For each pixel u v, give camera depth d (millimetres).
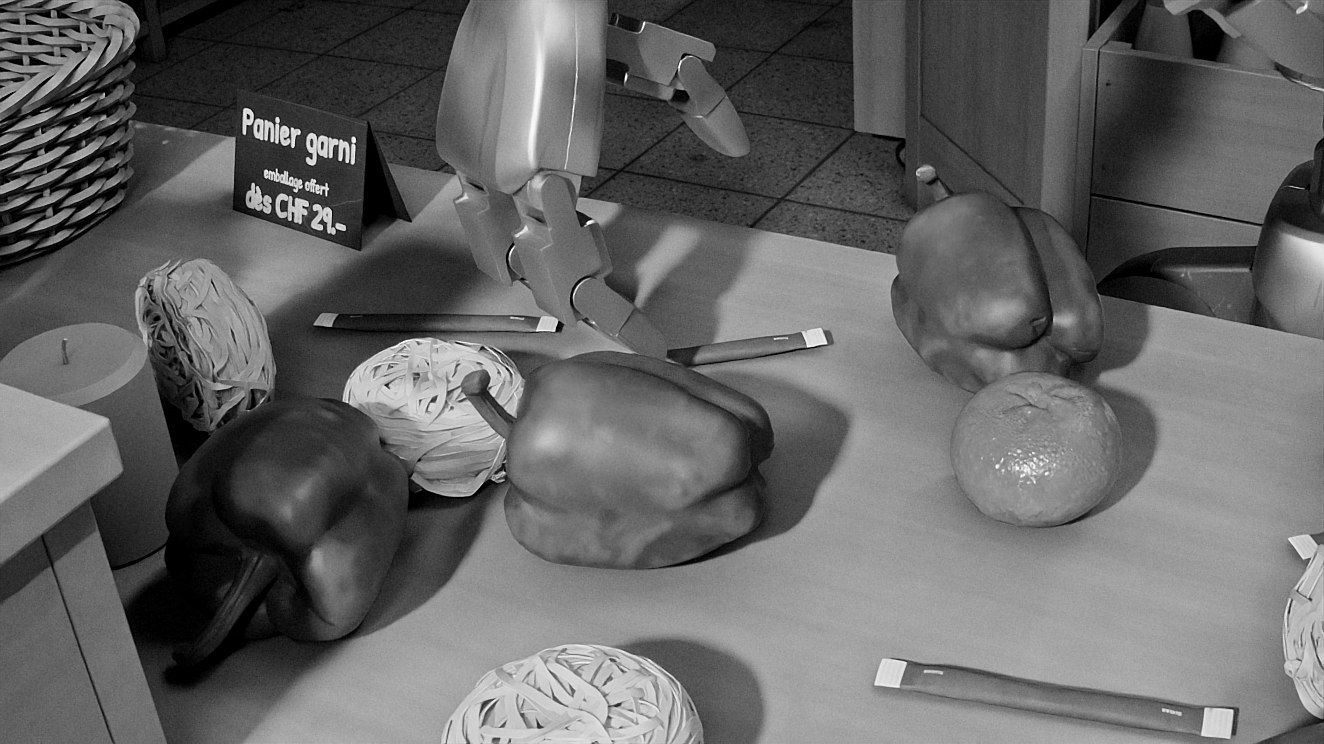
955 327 608
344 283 767
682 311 720
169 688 526
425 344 626
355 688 521
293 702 517
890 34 2474
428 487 600
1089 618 525
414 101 3058
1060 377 565
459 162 621
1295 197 769
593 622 543
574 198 603
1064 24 1935
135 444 569
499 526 593
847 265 747
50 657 417
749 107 2912
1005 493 546
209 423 636
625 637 535
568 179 599
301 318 740
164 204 864
